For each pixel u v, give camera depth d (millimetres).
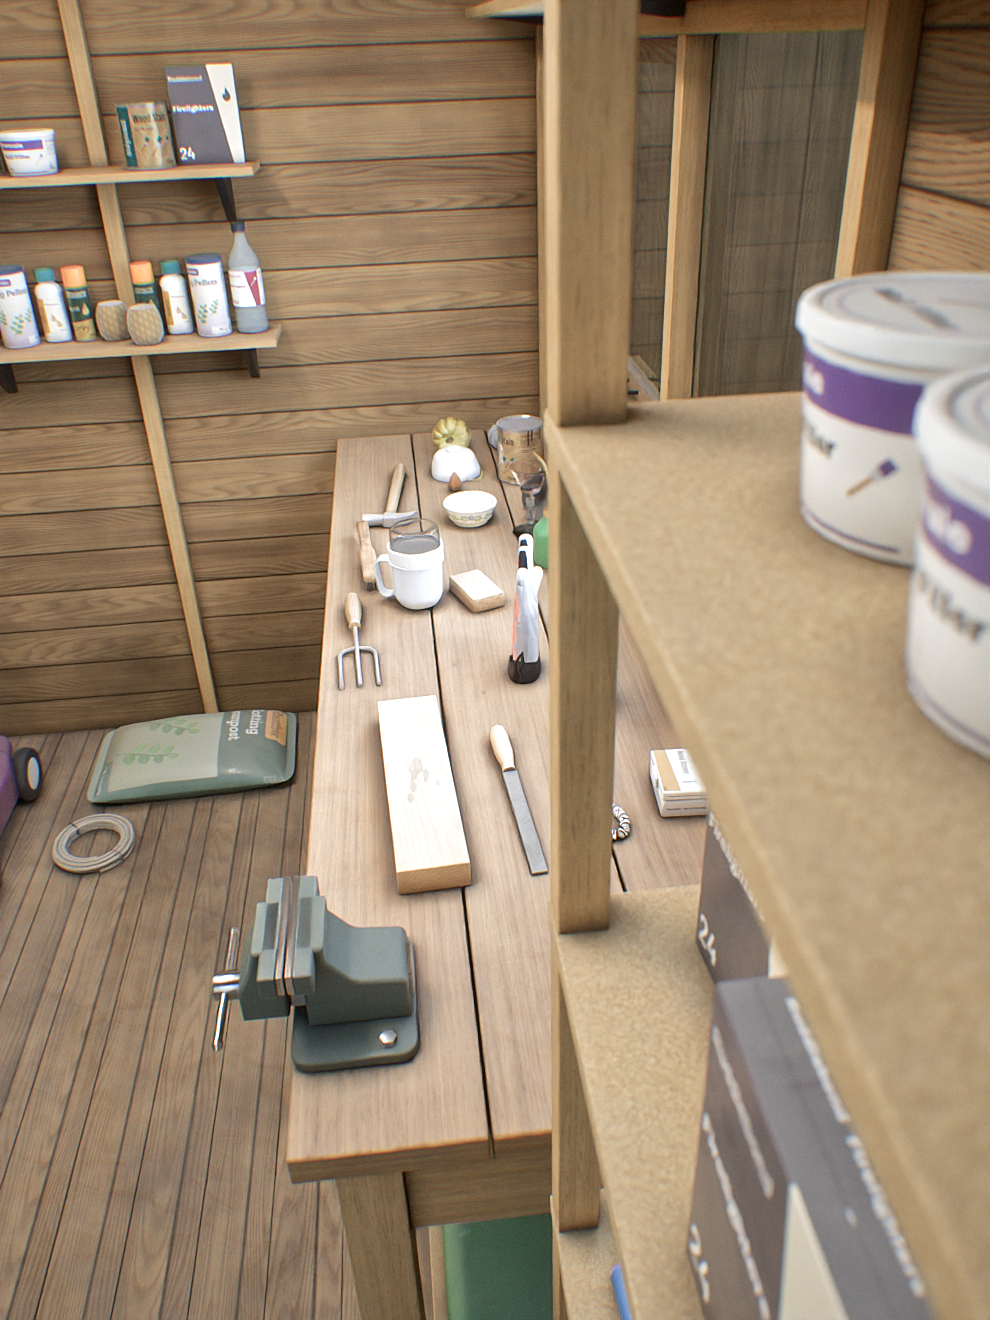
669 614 359
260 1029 2175
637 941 710
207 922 2446
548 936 1200
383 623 1856
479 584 1912
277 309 2601
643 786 1432
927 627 289
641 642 367
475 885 1276
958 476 254
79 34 2236
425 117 2419
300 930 1049
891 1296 320
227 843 2687
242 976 1056
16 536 2828
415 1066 1053
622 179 476
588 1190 874
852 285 412
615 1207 549
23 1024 2204
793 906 238
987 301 381
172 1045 2147
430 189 2499
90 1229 1814
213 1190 1870
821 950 227
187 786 2821
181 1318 1682
